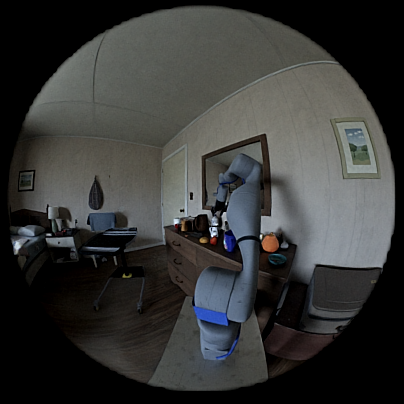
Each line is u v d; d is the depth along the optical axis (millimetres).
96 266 1277
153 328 593
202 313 138
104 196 1769
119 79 634
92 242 828
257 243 193
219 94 1032
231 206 268
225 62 603
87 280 931
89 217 1506
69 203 1305
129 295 938
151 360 271
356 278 188
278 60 444
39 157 765
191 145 1643
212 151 1312
